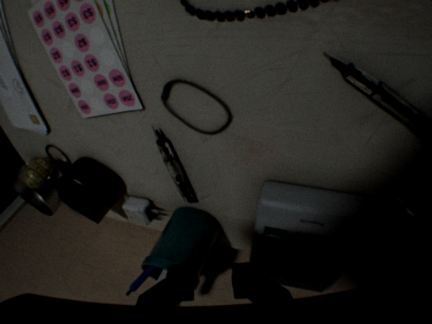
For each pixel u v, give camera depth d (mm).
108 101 251
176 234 306
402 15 122
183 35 182
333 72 166
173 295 123
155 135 269
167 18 175
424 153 179
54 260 424
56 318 78
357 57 152
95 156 338
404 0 115
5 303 78
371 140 191
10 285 375
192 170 289
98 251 437
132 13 179
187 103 227
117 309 89
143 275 294
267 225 245
